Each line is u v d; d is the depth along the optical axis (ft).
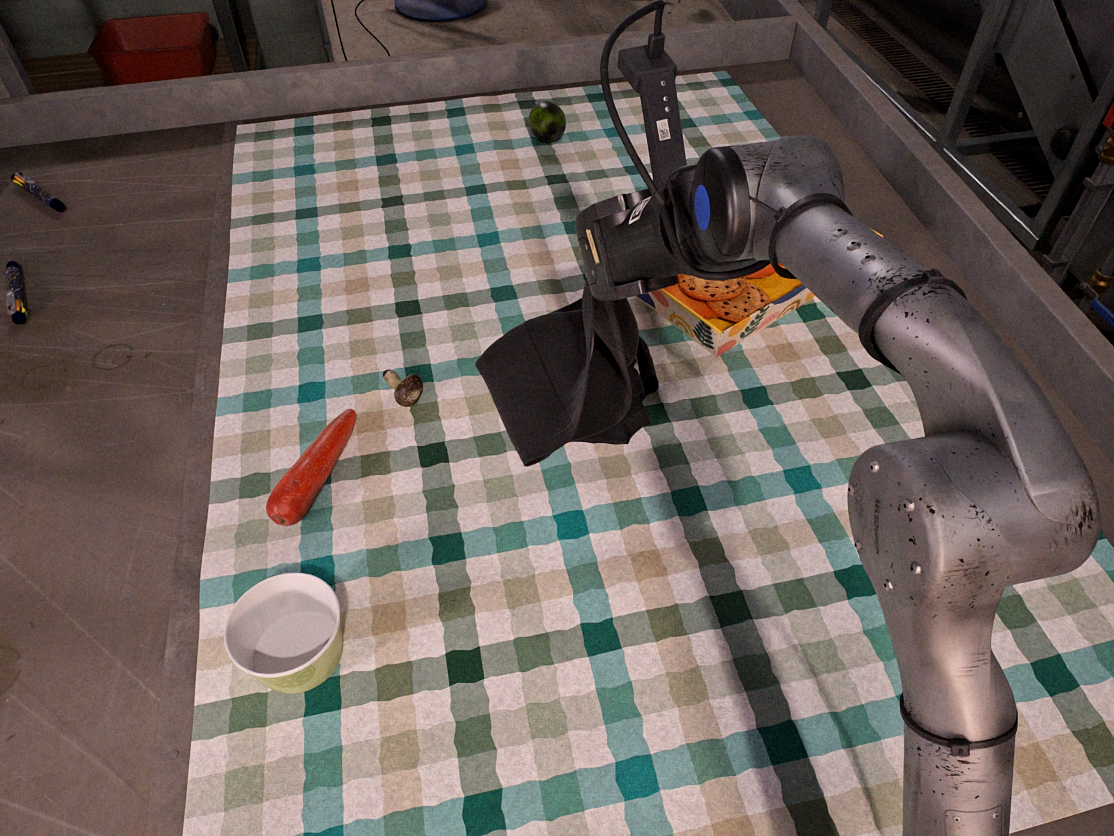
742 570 2.482
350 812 2.029
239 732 2.164
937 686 1.073
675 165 2.097
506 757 2.119
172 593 2.460
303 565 2.495
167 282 3.478
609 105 1.748
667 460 2.773
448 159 4.116
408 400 2.909
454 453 2.813
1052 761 2.103
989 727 1.078
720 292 3.230
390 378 2.985
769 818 2.011
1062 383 2.977
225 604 2.414
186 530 2.614
